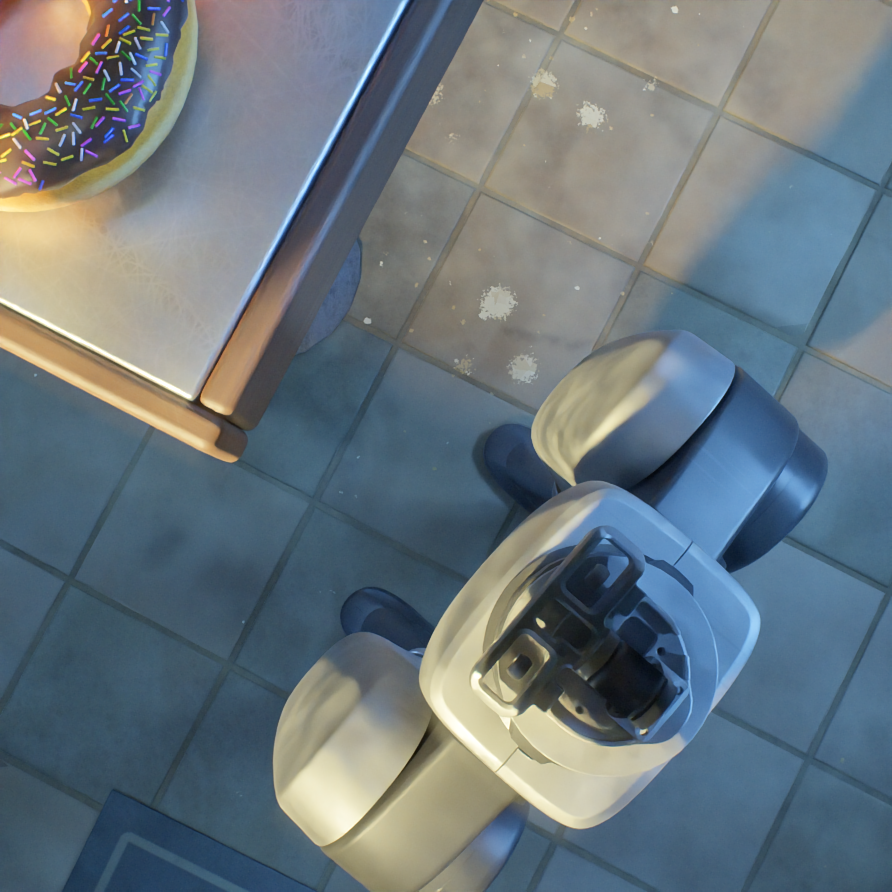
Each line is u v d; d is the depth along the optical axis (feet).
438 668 1.613
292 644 4.109
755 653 4.058
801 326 4.158
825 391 4.133
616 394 1.877
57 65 1.167
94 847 4.048
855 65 4.238
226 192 1.150
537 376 4.169
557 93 4.264
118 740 4.098
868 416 4.120
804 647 4.054
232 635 4.119
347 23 1.162
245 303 1.144
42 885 4.060
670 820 4.015
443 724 1.795
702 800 4.017
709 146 4.226
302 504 4.154
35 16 1.173
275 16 1.165
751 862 3.993
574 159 4.239
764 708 4.040
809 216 4.192
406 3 1.167
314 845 4.043
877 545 4.078
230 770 4.075
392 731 1.807
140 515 4.169
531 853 4.019
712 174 4.217
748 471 1.786
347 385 4.187
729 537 1.763
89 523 4.171
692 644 1.458
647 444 1.825
